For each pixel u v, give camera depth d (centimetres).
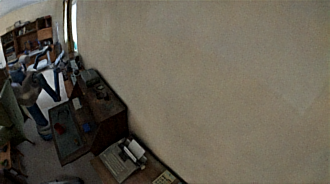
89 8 90.7
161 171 86.6
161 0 38.3
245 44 27.2
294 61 18.4
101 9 72.5
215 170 54.0
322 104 13.3
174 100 55.4
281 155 27.1
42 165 85.5
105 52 90.1
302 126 20.0
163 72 53.4
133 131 108.8
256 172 36.6
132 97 82.8
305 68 16.2
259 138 32.9
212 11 29.1
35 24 167.1
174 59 46.6
